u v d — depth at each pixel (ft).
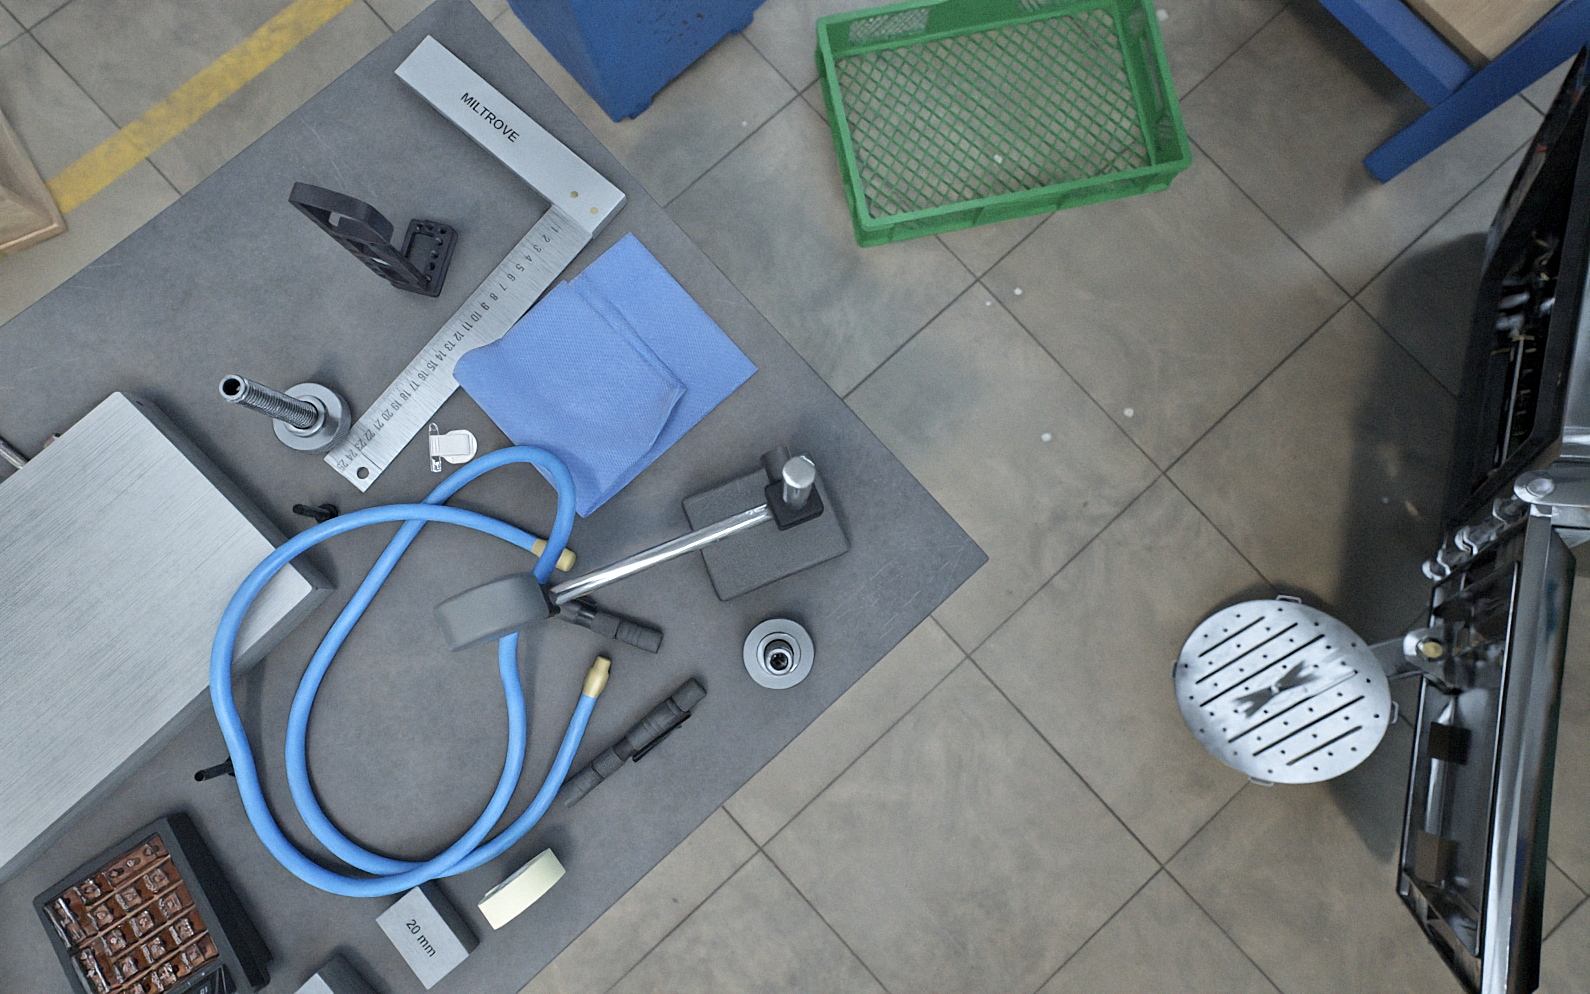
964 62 5.007
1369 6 4.400
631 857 1.856
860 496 1.953
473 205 2.011
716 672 1.903
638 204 2.019
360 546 1.918
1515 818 2.700
